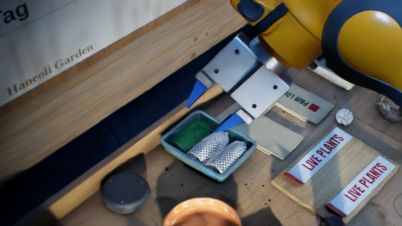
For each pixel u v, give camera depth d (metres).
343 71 0.575
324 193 1.235
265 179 1.257
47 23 0.874
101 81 1.078
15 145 0.979
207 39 1.315
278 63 0.694
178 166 1.253
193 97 0.742
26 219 1.049
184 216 1.155
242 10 0.669
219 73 0.711
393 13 0.547
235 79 0.712
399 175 1.313
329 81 1.515
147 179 1.219
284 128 1.363
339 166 1.295
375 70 0.558
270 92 0.713
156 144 1.281
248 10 0.668
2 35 0.817
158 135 1.266
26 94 0.921
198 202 1.170
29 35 0.858
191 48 1.278
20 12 0.821
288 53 0.672
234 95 0.720
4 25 0.810
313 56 0.689
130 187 1.154
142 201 1.140
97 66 1.045
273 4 0.683
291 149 1.318
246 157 1.275
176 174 1.237
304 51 0.674
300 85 1.490
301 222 1.189
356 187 1.256
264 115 1.397
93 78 1.054
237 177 1.252
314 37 0.664
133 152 1.217
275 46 0.669
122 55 1.088
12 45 0.842
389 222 1.217
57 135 1.057
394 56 0.549
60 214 1.116
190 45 1.268
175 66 1.264
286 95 1.445
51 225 1.113
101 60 1.045
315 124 1.396
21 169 1.026
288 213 1.201
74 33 0.934
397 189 1.283
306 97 1.449
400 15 0.548
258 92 0.715
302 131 1.374
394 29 0.545
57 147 1.076
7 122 0.934
